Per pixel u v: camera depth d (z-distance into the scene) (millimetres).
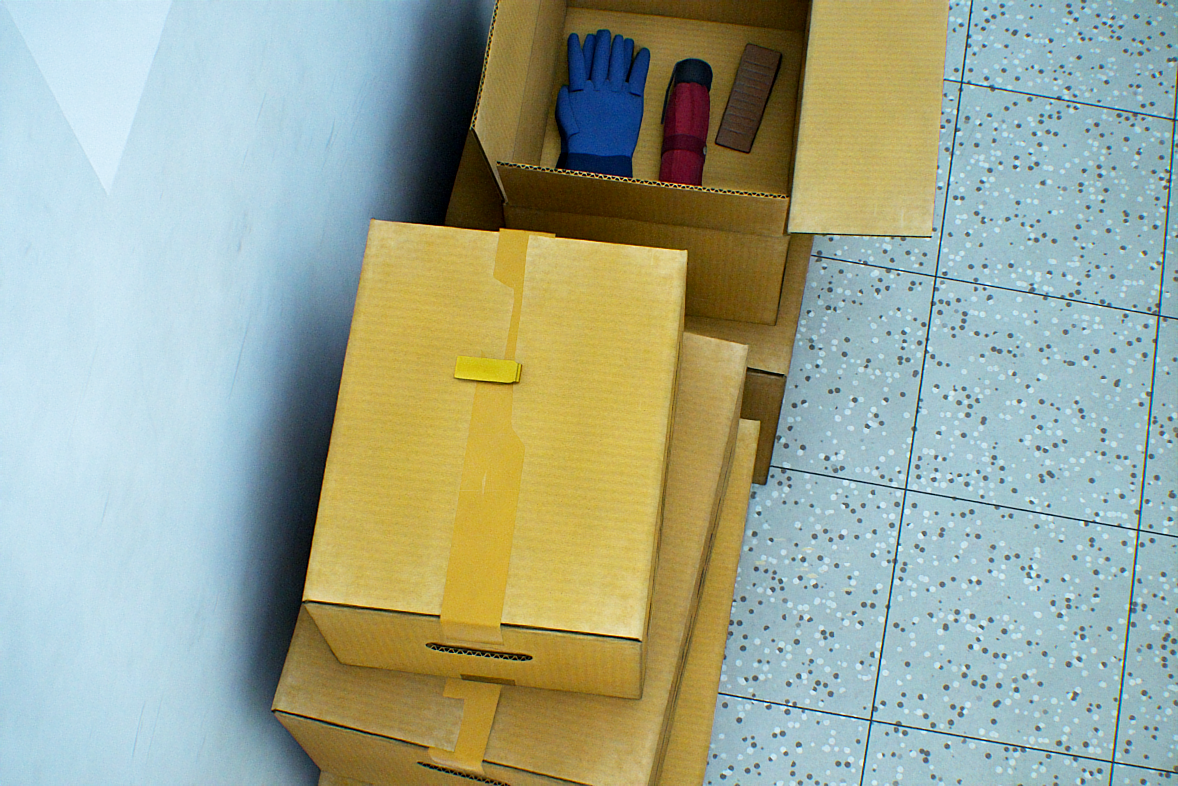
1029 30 2656
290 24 1545
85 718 1331
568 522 1526
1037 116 2608
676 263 1603
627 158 2146
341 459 1550
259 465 1697
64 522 1226
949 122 2608
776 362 2094
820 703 2333
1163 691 2323
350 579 1515
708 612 2019
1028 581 2378
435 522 1529
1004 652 2348
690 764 1963
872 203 1887
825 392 2474
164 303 1355
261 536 1747
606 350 1576
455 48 2256
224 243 1474
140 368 1327
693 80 2166
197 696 1618
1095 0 2671
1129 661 2338
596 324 1585
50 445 1179
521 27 1926
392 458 1549
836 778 2300
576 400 1562
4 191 1040
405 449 1552
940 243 2544
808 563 2395
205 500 1545
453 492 1538
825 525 2412
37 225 1096
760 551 2403
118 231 1234
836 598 2378
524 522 1527
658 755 1733
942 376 2478
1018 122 2605
